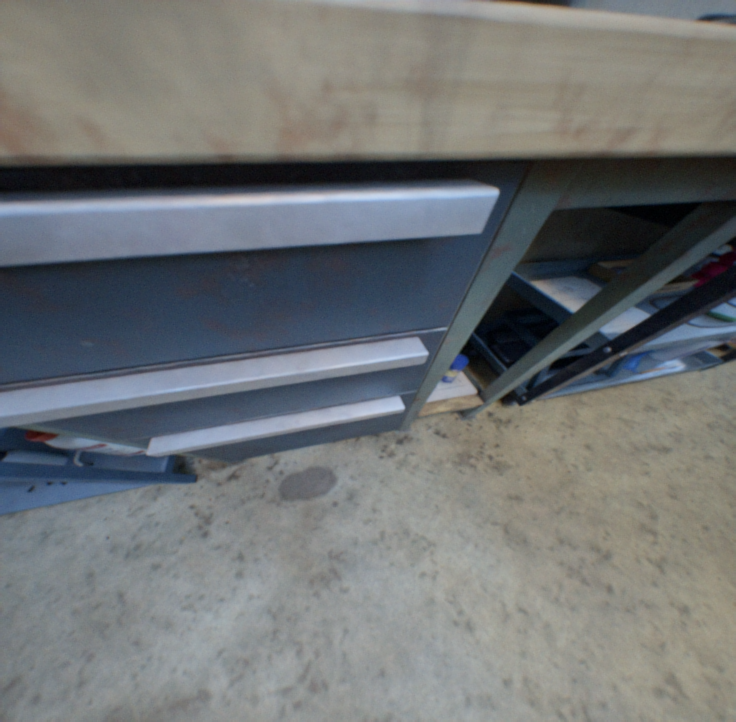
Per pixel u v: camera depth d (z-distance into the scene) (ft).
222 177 0.360
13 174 0.313
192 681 1.539
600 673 1.585
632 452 2.620
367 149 0.298
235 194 0.328
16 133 0.232
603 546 2.049
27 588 1.822
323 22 0.212
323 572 1.909
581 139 0.337
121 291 0.489
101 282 0.464
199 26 0.202
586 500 2.290
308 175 0.379
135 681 1.536
